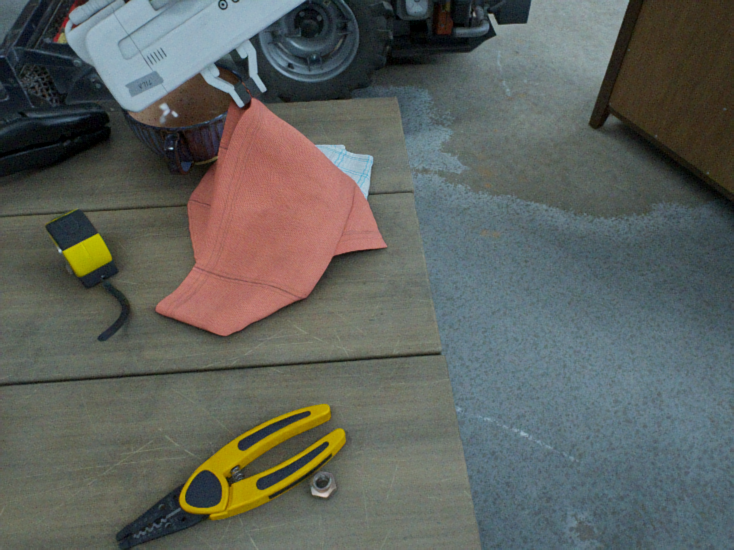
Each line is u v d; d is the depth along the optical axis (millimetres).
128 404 510
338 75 2045
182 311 560
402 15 1999
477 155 1979
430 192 1863
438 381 521
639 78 1823
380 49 1982
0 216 667
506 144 2015
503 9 2117
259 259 589
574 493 1248
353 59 2003
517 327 1525
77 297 587
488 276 1637
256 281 575
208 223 616
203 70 525
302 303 579
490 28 2312
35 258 621
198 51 510
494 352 1477
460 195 1852
